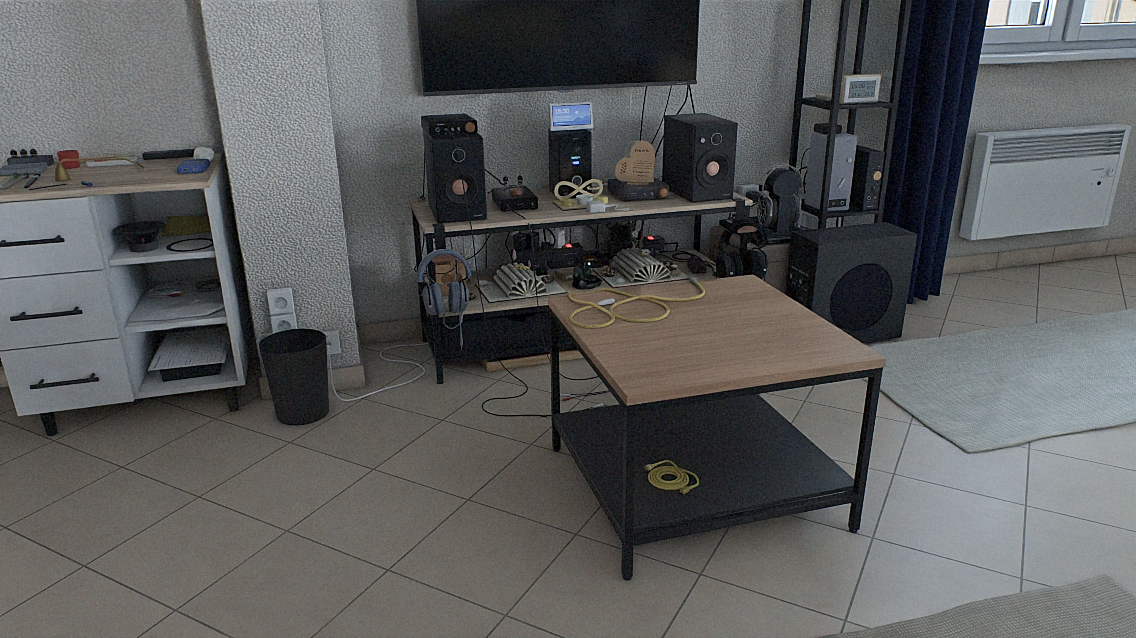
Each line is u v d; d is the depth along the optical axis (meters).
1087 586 1.749
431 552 1.892
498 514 2.026
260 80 2.289
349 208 2.837
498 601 1.738
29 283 2.198
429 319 2.973
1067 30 3.390
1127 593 1.728
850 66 3.181
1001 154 3.488
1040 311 3.241
